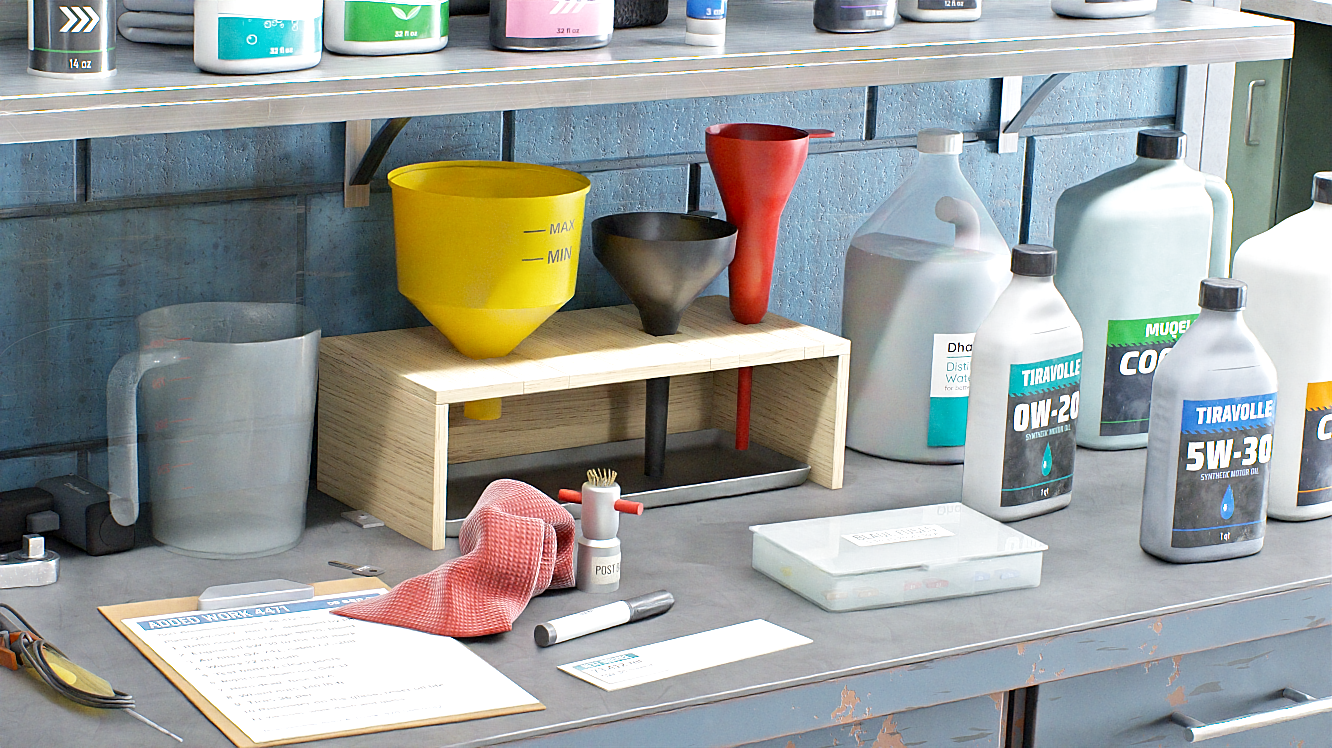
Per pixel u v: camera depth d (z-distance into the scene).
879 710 2.403
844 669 2.374
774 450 2.905
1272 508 2.799
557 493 2.784
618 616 2.438
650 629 2.443
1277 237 2.788
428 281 2.639
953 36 2.795
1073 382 2.776
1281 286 2.758
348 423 2.711
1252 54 2.966
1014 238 3.204
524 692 2.282
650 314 2.795
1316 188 2.806
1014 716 2.553
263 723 2.199
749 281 2.841
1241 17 3.005
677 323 2.807
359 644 2.368
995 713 2.527
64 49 2.362
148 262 2.668
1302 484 2.787
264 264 2.731
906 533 2.593
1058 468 2.786
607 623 2.431
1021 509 2.763
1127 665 2.543
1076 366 2.775
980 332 2.743
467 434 2.833
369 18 2.528
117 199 2.644
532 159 2.859
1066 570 2.635
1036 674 2.488
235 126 2.390
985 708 2.519
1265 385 2.655
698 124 2.953
